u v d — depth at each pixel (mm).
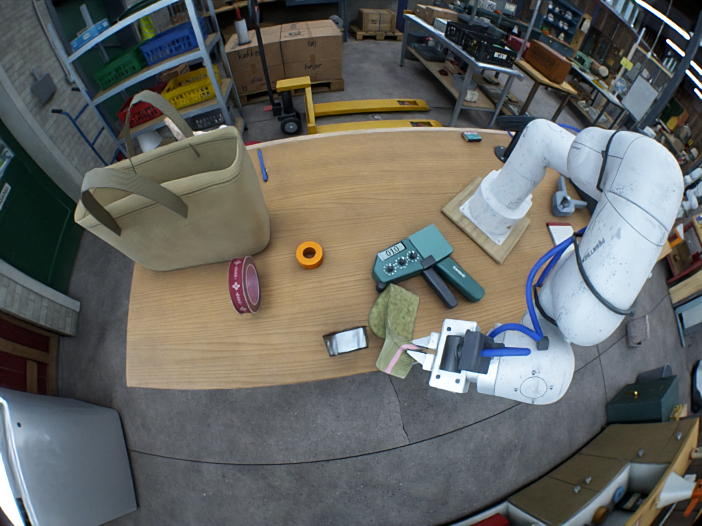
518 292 484
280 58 1916
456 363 256
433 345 298
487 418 1127
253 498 933
